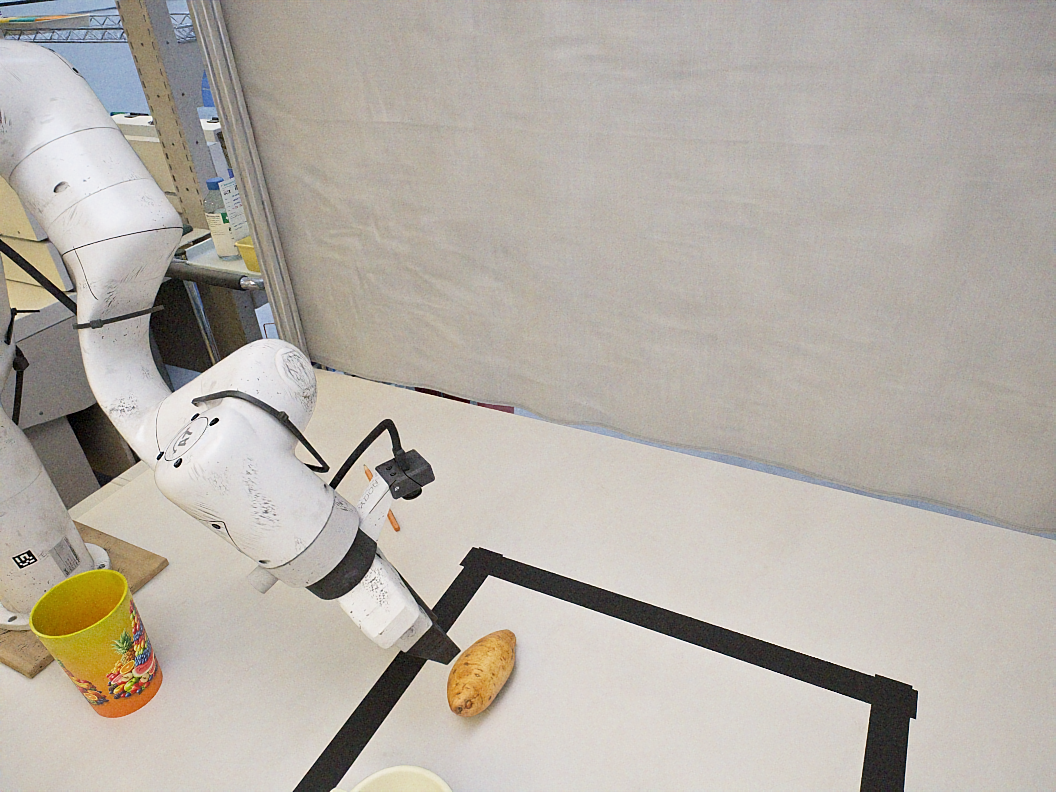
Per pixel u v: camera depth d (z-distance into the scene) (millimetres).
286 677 734
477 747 659
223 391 514
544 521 904
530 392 1086
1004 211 698
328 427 1106
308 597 822
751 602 779
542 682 712
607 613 778
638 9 751
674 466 978
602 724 671
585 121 839
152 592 843
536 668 726
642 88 789
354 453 583
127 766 664
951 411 819
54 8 3928
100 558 865
